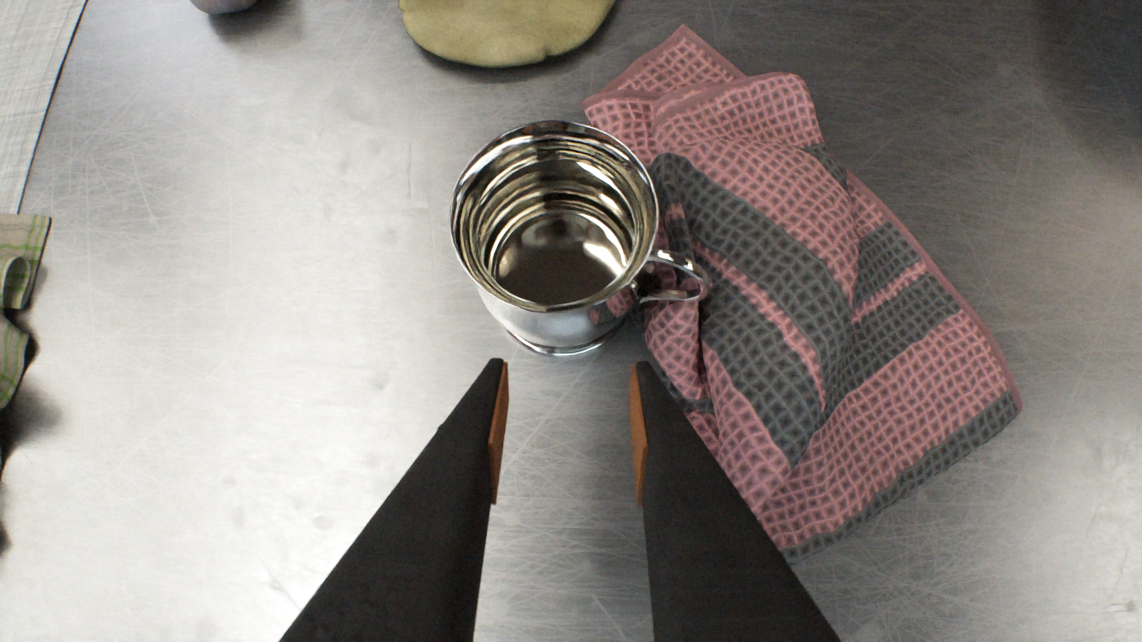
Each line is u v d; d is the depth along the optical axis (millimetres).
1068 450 267
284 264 304
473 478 145
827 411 254
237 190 315
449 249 302
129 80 337
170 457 285
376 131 319
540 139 226
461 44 313
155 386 293
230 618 267
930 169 302
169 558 274
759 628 107
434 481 143
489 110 318
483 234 264
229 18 342
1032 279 287
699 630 108
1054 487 264
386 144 316
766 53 320
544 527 272
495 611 265
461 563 124
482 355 290
